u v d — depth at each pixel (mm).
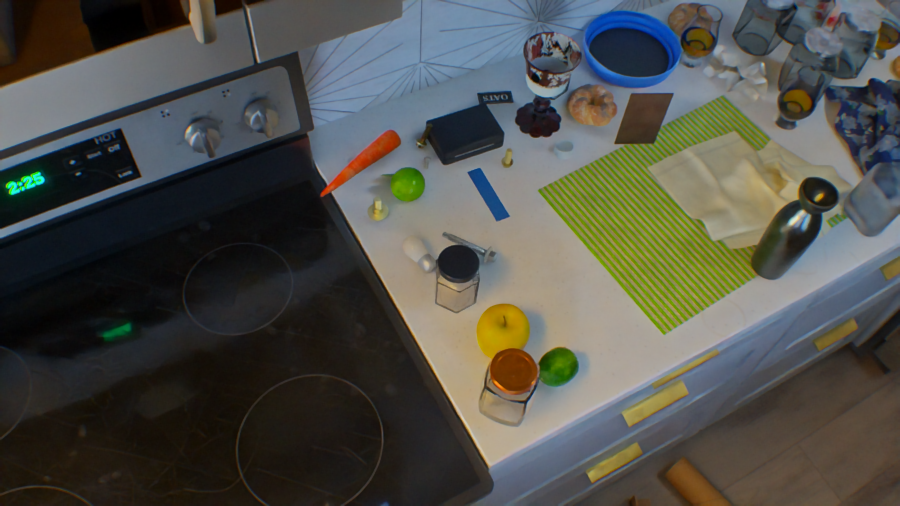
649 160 1351
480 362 1126
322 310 1157
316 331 1138
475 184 1302
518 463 1210
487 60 1445
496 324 1088
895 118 1419
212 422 1055
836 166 1374
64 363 1087
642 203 1299
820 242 1281
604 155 1351
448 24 1321
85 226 1146
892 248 1303
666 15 1565
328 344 1127
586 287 1207
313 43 662
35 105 571
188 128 1066
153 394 1071
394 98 1395
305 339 1130
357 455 1042
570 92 1433
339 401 1082
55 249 1148
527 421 1082
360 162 1285
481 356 1132
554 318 1173
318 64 1243
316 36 658
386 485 1023
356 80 1313
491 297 1186
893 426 2097
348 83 1309
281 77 1095
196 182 1194
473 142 1311
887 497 1986
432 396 1094
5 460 1006
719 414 1883
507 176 1317
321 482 1020
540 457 1256
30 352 1092
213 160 1130
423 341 1139
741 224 1269
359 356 1120
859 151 1373
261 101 1094
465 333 1150
